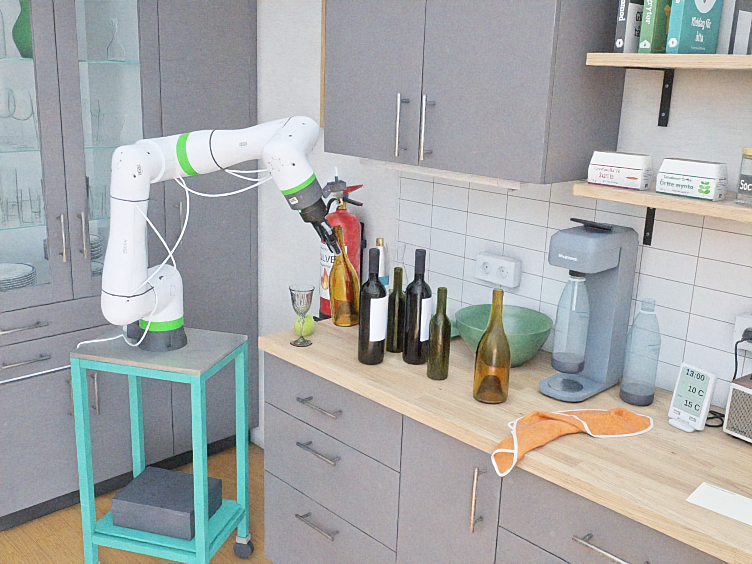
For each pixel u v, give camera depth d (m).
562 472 1.643
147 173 2.131
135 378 2.703
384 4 2.133
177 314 2.417
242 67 3.108
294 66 2.991
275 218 3.232
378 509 2.134
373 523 2.159
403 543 2.081
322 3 2.794
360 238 2.804
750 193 1.644
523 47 1.838
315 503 2.344
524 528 1.769
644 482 1.606
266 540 2.579
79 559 2.740
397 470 2.052
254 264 3.359
